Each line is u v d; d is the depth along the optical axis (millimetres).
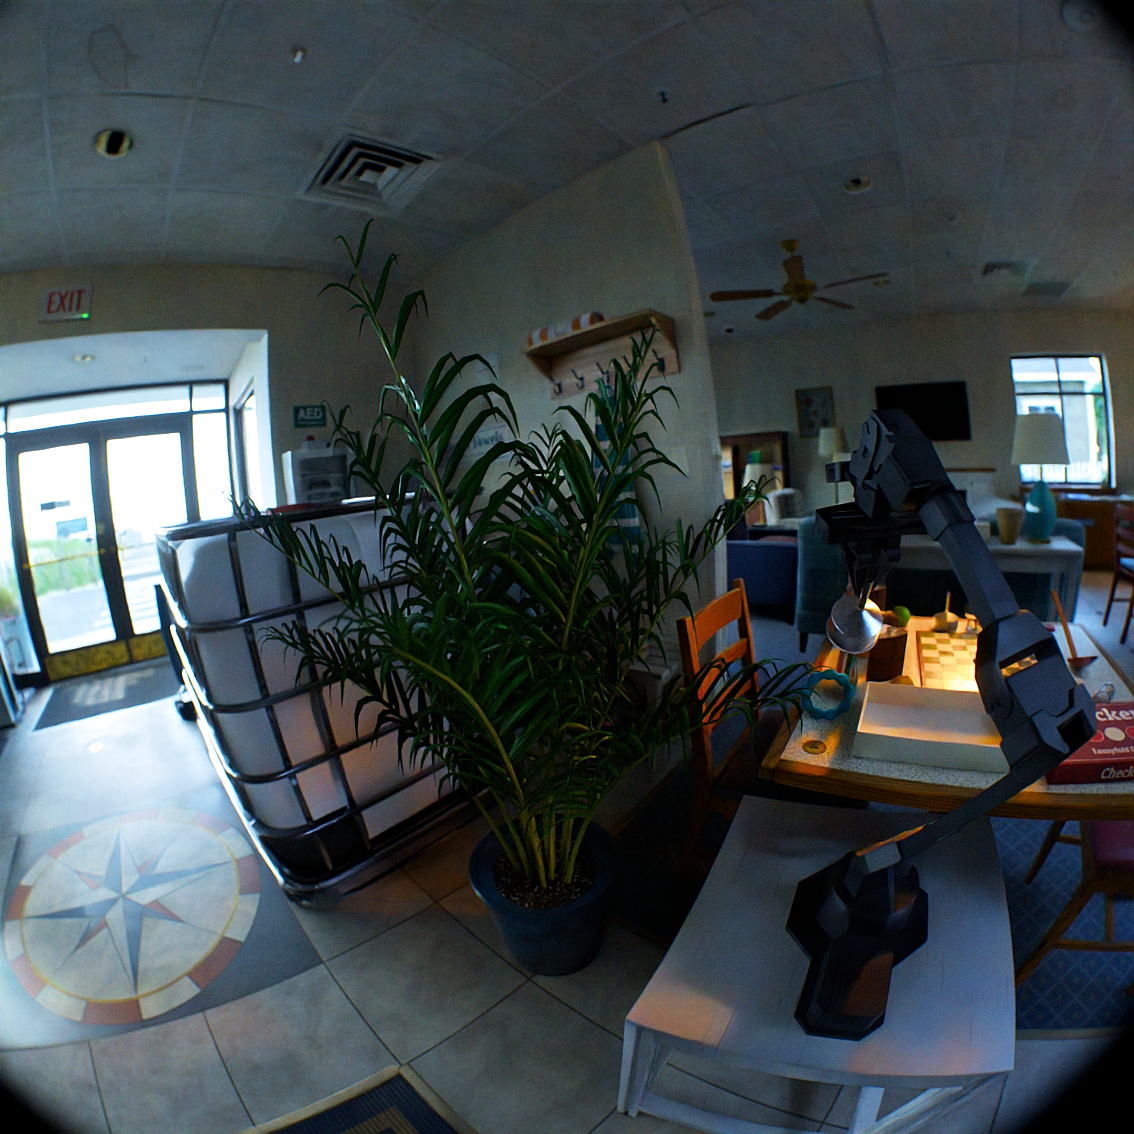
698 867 1115
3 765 1158
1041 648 227
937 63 653
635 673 1665
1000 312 2910
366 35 835
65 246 1209
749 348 5216
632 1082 348
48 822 952
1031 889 493
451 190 1930
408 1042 576
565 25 905
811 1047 211
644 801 1486
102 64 456
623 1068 341
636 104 1336
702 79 1142
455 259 2662
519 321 2359
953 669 678
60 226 1059
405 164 1682
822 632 2380
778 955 356
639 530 2007
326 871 1041
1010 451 3159
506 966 830
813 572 2356
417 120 1348
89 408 3653
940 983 208
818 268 2897
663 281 1744
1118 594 1705
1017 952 353
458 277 2664
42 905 556
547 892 806
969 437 3448
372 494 2941
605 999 704
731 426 5597
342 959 810
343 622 1155
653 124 1466
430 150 1576
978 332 3169
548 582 606
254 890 1009
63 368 2001
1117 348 1886
